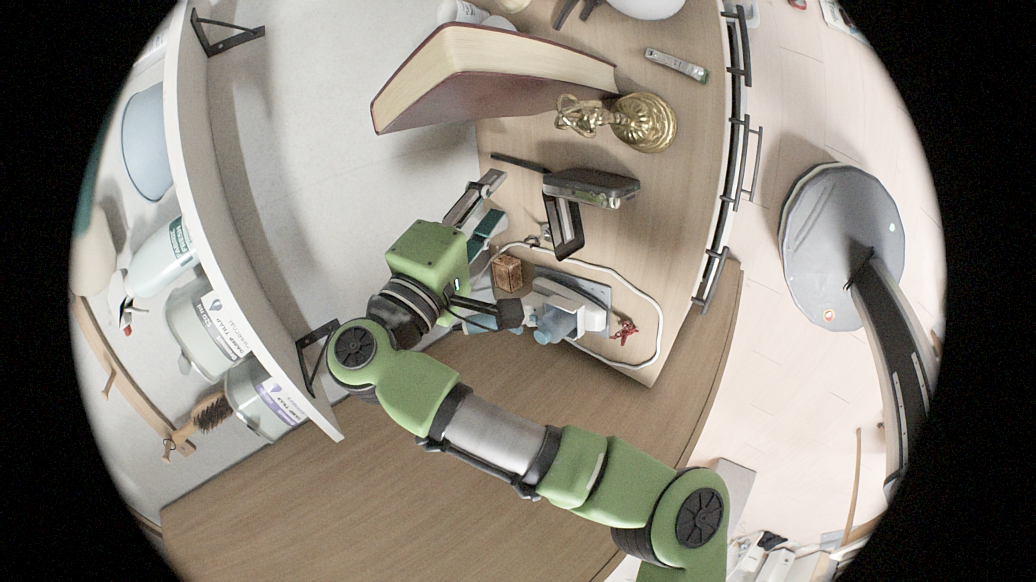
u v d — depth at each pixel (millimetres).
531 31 287
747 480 963
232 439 306
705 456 1313
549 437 181
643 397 463
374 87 327
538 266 536
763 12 234
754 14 211
